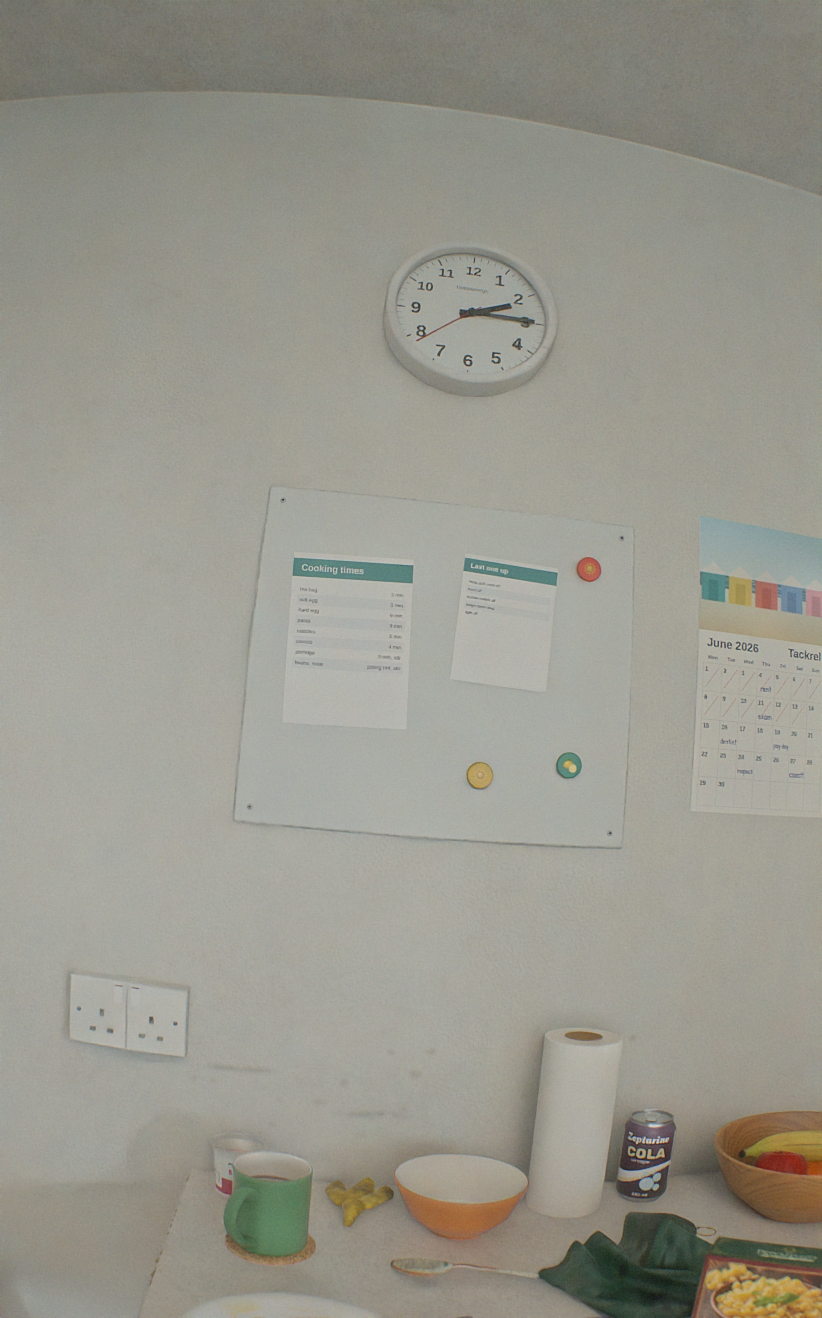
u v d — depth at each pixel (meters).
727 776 1.091
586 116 1.224
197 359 1.113
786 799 1.095
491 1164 0.889
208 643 1.050
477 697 1.065
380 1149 0.963
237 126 1.193
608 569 1.113
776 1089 1.027
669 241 1.236
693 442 1.173
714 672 1.113
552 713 1.072
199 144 1.179
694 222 1.251
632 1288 0.662
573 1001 1.022
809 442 1.199
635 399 1.174
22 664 1.018
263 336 1.129
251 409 1.108
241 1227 0.714
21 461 1.062
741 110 1.141
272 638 1.050
